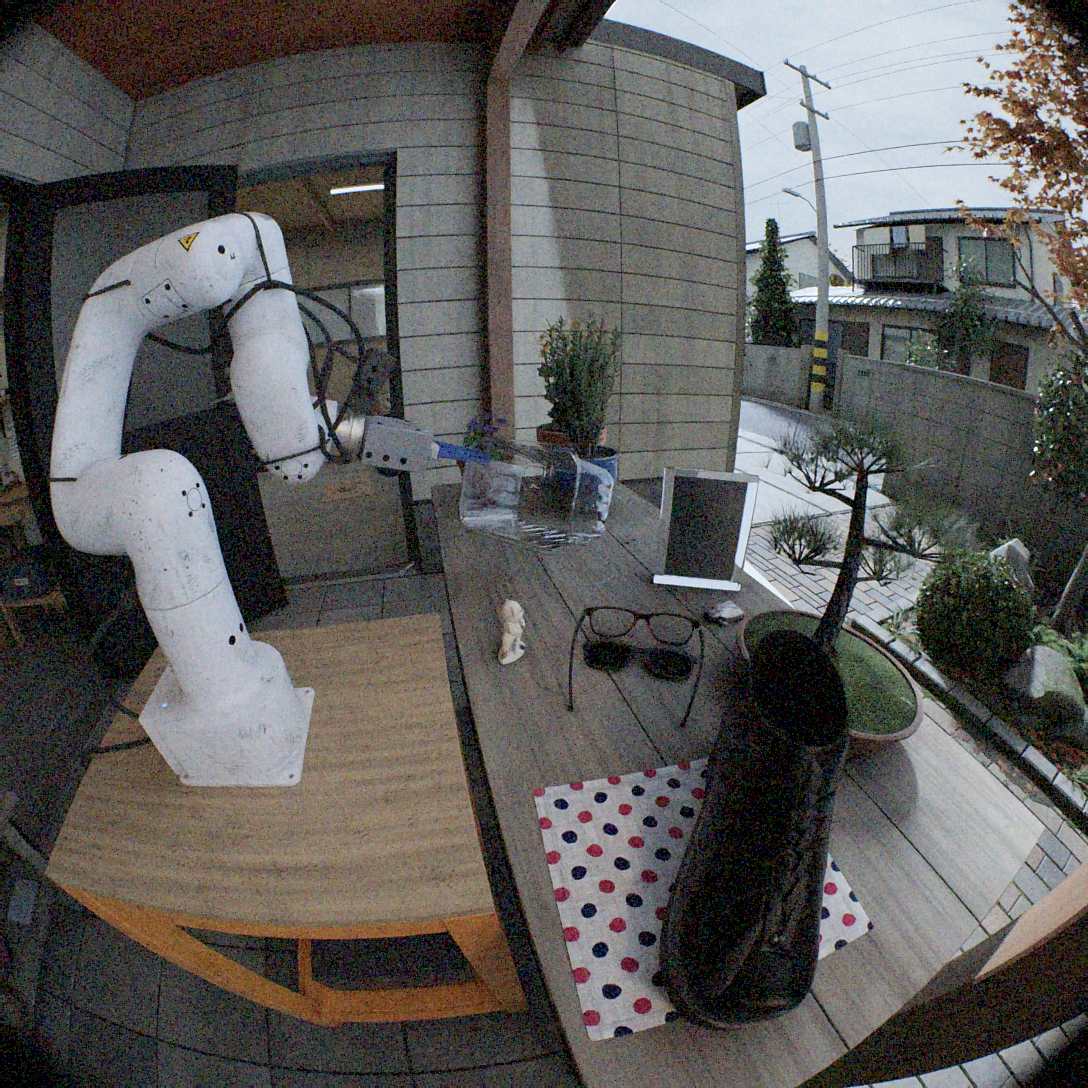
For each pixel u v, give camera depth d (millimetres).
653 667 469
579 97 1452
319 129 1250
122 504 216
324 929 213
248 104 1067
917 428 2938
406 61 1188
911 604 1703
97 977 283
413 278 1671
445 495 1039
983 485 2367
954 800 244
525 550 763
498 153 1435
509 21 854
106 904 163
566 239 1761
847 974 146
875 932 167
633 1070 121
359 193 3106
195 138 1053
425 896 233
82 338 219
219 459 1517
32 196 492
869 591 1928
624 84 1451
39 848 501
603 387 844
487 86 1273
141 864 193
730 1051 121
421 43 1153
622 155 1631
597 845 284
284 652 478
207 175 1036
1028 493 1960
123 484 217
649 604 601
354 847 263
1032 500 1930
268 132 1177
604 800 323
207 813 261
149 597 241
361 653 486
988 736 940
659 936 209
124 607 248
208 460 1478
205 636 272
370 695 423
